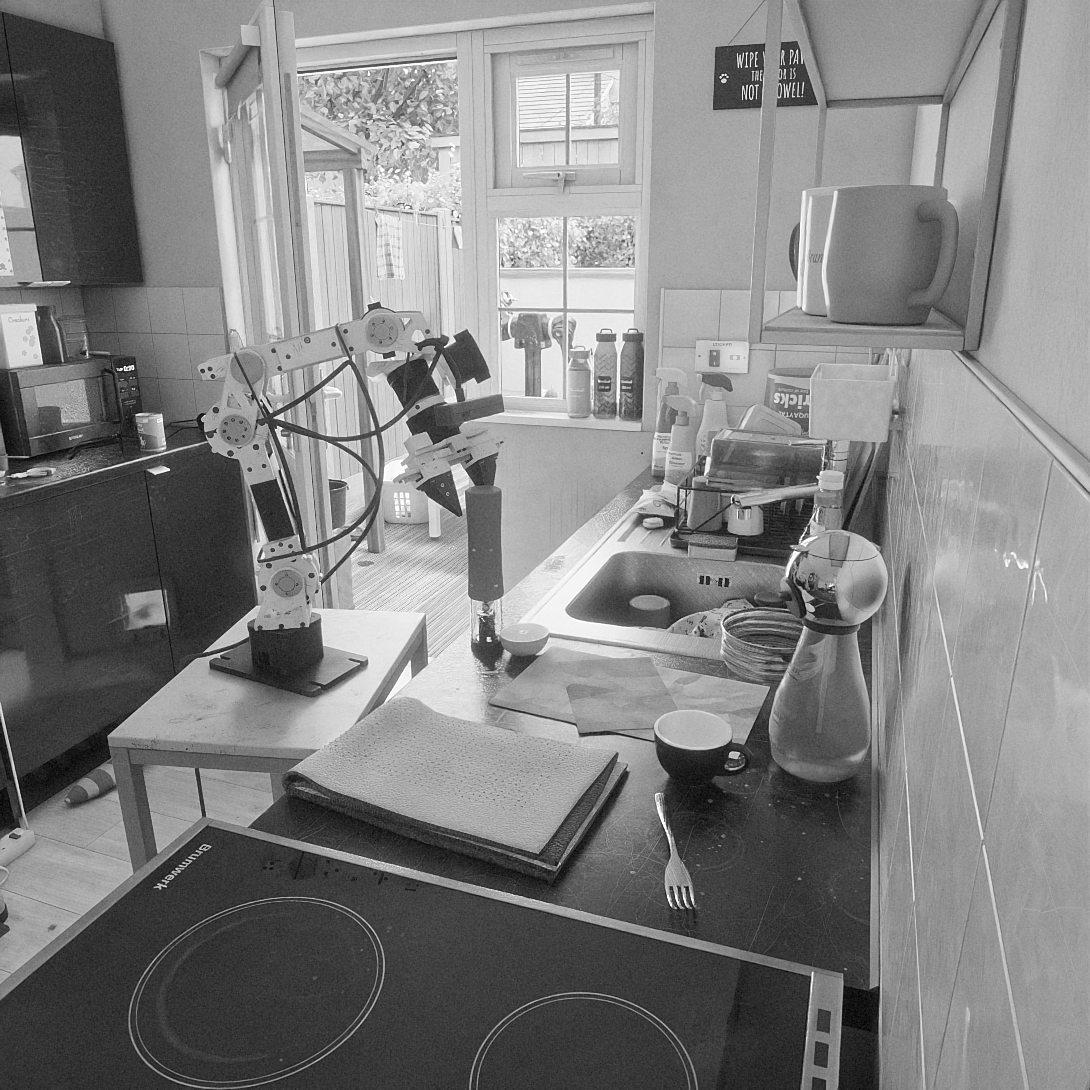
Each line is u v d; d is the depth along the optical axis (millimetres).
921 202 579
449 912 730
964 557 476
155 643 2701
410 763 942
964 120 813
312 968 670
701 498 1722
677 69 2194
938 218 563
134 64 2705
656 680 1169
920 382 956
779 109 2143
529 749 967
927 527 705
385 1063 589
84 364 2643
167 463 2649
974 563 438
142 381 3051
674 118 2231
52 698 2353
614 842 844
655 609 1607
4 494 2141
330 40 2519
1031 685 287
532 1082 575
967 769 392
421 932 708
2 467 2381
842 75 899
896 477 1243
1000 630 351
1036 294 387
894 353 1217
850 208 597
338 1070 583
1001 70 509
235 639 1401
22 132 2427
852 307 613
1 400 2478
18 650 2238
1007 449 378
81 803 2429
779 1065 587
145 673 2673
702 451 2341
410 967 672
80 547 2394
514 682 1165
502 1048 601
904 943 547
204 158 2720
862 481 1611
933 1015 405
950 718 461
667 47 2187
